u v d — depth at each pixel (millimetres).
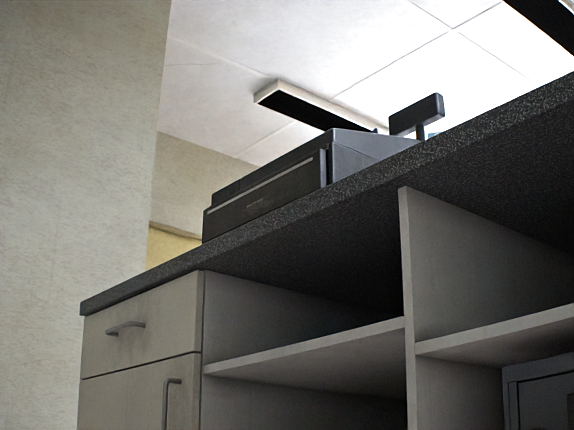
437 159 1054
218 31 4493
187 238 5566
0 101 2979
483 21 4336
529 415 899
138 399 1594
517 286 1269
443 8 4236
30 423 2659
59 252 2973
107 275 3092
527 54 4644
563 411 861
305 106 5201
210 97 5238
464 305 1146
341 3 4224
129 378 1651
